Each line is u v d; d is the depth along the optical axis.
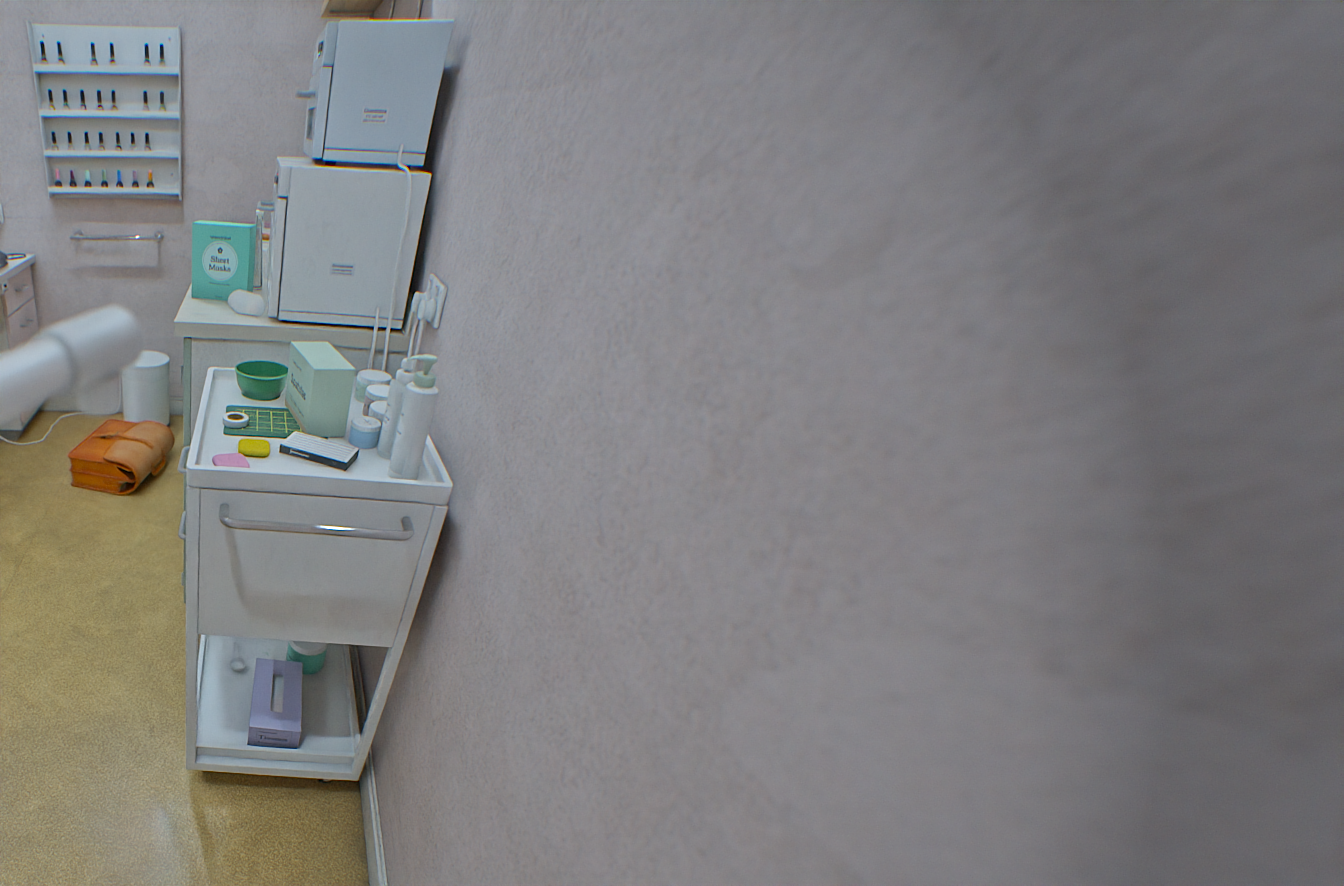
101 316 0.333
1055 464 0.257
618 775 0.501
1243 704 0.221
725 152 0.427
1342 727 0.211
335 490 0.903
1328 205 0.227
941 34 0.323
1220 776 0.224
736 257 0.406
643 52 0.532
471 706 0.853
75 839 1.350
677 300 0.458
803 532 0.343
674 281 0.463
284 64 2.101
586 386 0.585
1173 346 0.241
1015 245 0.279
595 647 0.552
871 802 0.301
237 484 0.910
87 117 2.249
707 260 0.431
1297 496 0.219
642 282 0.501
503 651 0.760
